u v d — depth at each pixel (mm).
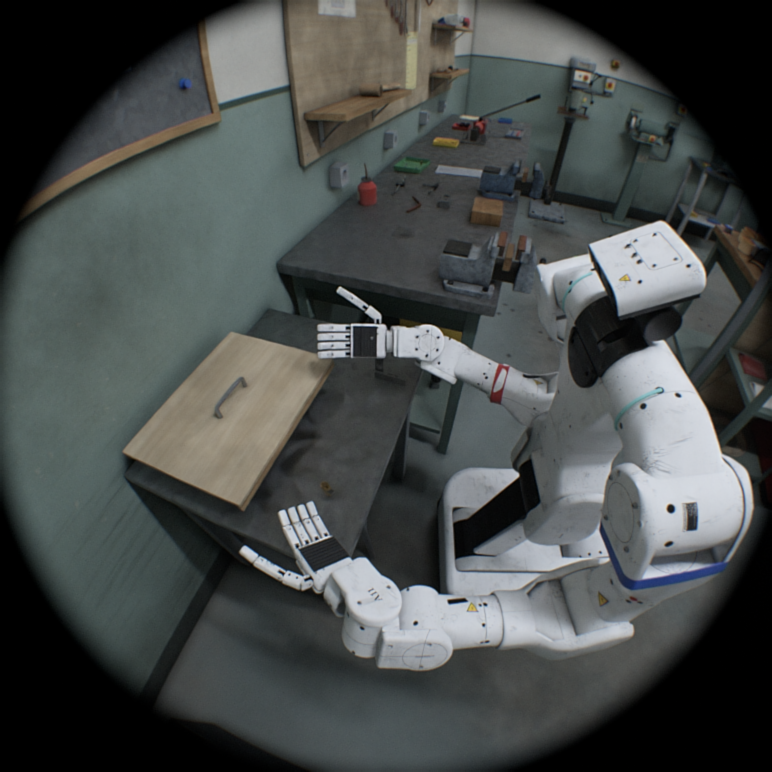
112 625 804
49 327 549
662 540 323
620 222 3592
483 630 492
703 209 3348
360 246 1247
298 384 857
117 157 560
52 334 558
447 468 1659
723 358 1544
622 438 401
